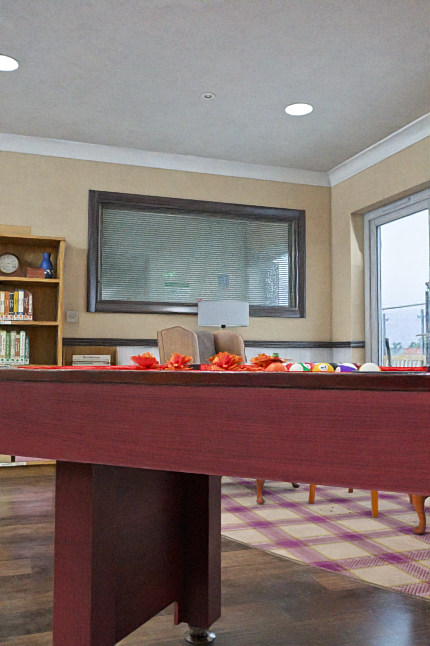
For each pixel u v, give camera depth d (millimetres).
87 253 4726
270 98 3864
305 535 2780
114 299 4855
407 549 2580
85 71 3510
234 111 4068
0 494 3625
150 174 4937
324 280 5421
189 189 5042
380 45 3208
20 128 4382
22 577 2249
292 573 2301
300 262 5337
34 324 4261
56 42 3190
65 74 3548
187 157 4960
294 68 3465
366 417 831
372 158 4844
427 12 2903
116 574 1447
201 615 1715
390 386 815
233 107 4004
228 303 4640
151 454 978
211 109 4037
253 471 899
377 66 3438
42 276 4314
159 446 972
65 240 4355
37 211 4623
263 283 5297
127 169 4875
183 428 955
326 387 854
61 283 4335
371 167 4887
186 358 1652
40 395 1085
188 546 1745
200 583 1722
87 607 1233
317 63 3406
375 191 4826
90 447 1031
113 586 1301
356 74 3535
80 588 1244
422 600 2047
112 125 4319
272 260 5337
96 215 4762
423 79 3595
